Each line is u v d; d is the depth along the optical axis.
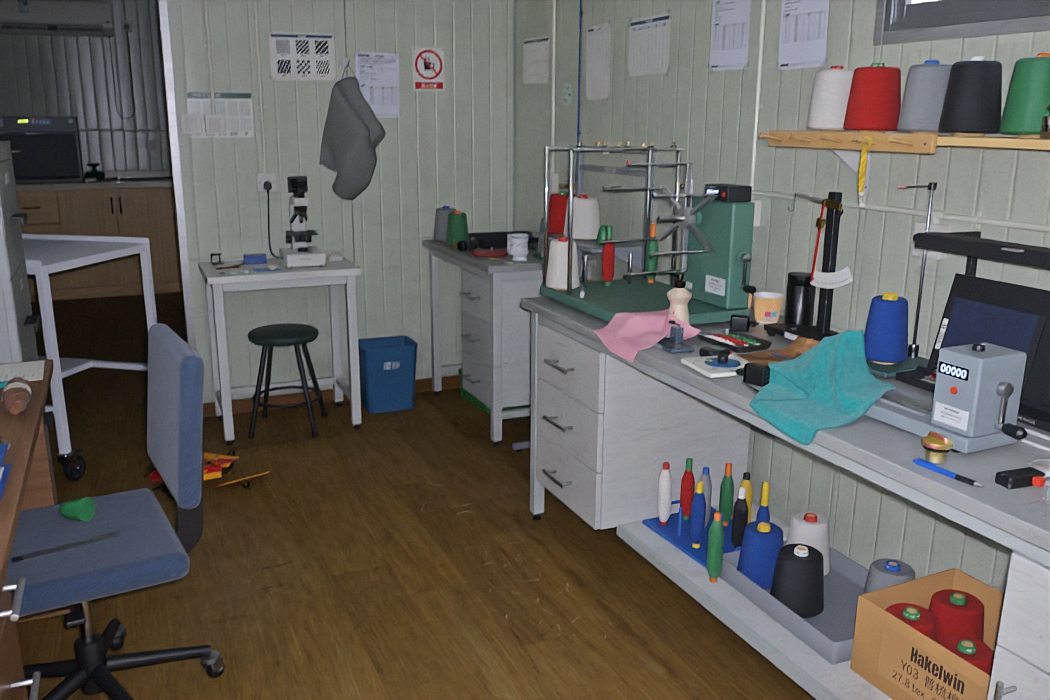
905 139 1.993
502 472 3.686
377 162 4.387
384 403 4.408
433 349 4.631
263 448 3.931
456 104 4.478
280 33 4.069
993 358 1.605
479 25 4.430
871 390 1.889
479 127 4.553
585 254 4.059
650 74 3.427
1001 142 1.791
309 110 4.201
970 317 2.052
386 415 4.382
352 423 4.178
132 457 3.812
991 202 2.134
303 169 4.253
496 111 4.570
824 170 2.634
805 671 2.073
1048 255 1.728
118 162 7.625
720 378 2.135
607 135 3.773
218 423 4.247
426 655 2.421
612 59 3.675
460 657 2.414
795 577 2.258
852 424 1.816
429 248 4.430
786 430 1.843
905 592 2.098
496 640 2.494
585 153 3.965
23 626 2.533
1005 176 2.092
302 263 3.964
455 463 3.778
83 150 7.496
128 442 3.987
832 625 2.257
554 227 3.589
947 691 1.829
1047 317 1.890
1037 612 1.403
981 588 2.093
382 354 4.330
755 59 2.864
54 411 3.446
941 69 2.057
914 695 1.911
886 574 2.185
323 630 2.535
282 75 4.115
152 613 2.611
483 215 4.673
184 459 1.949
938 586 2.145
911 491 1.621
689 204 2.745
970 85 1.934
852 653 2.070
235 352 4.325
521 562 2.937
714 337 2.464
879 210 2.439
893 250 2.425
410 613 2.627
